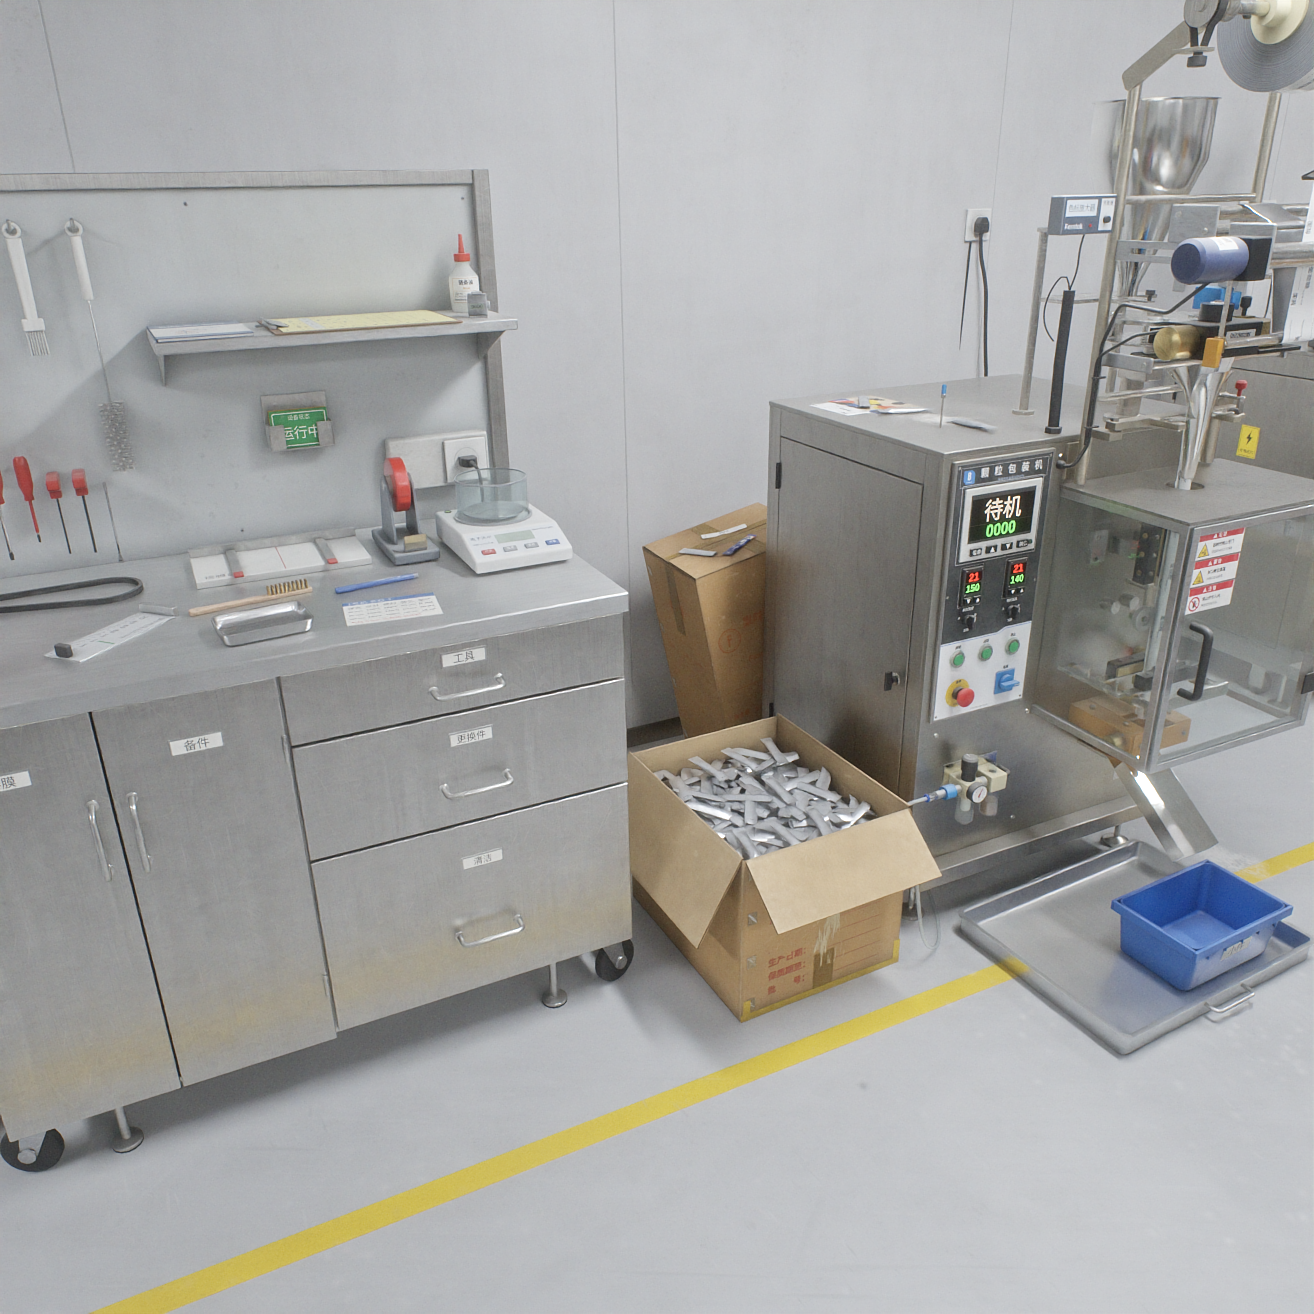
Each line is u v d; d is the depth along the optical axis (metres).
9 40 2.016
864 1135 1.859
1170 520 1.899
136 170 2.173
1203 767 2.996
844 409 2.341
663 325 2.783
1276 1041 2.046
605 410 2.795
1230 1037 2.057
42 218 1.793
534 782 1.905
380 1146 1.853
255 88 2.213
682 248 2.733
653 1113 1.910
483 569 1.916
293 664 1.628
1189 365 1.956
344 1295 1.605
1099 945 2.303
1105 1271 1.621
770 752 2.416
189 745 1.613
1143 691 2.181
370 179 1.981
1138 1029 2.074
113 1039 1.727
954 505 2.002
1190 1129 1.860
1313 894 2.461
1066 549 2.183
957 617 2.105
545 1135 1.869
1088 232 1.858
